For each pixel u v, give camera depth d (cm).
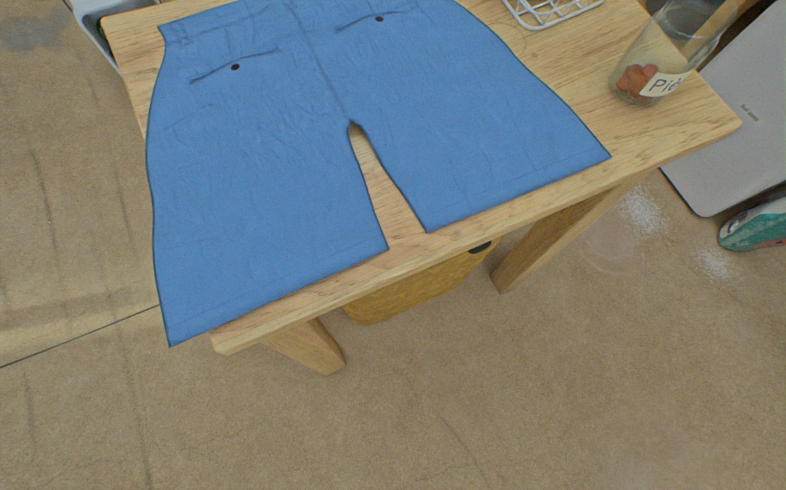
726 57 104.1
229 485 103.5
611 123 50.2
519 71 52.1
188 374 111.5
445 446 106.9
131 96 50.3
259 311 42.4
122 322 115.5
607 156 48.4
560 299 119.5
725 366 114.6
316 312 42.9
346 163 47.3
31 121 134.8
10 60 141.3
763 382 113.6
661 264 123.4
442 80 51.2
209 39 52.5
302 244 44.2
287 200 45.9
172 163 47.2
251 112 48.6
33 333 114.4
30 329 114.7
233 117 48.5
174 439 106.5
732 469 107.0
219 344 41.3
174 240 44.2
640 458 107.0
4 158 130.5
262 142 47.9
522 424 108.9
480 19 55.0
